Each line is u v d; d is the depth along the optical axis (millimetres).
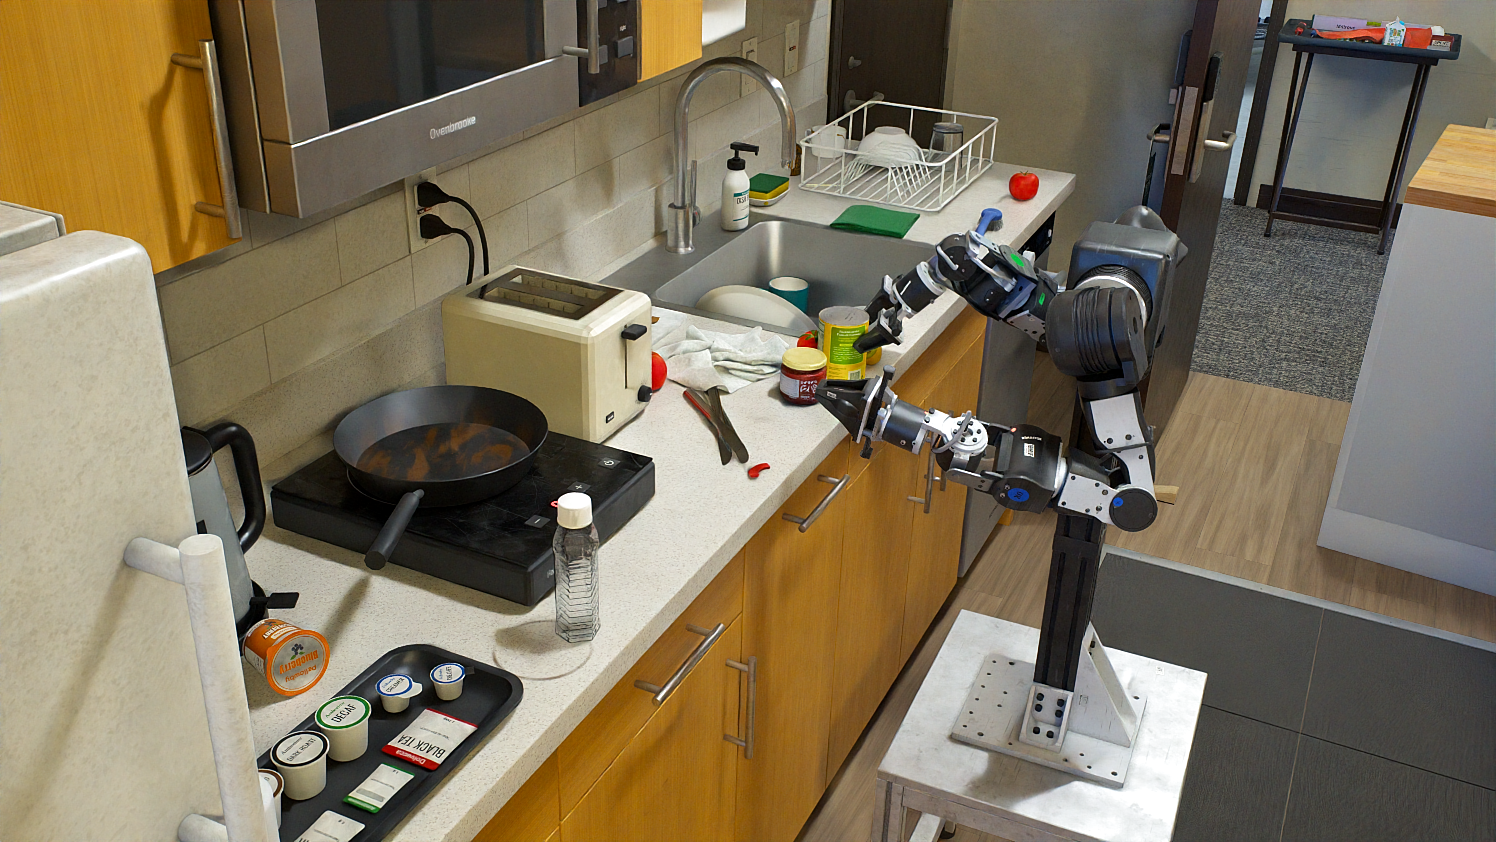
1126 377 1646
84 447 730
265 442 1825
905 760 2017
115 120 1128
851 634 2426
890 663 2723
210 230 1244
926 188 3024
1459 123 5519
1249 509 3650
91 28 1091
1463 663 3067
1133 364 1638
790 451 1918
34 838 760
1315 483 3788
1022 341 3135
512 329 1857
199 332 1697
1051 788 1975
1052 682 2050
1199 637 3118
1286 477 3814
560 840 1547
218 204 1245
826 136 3184
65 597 741
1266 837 2564
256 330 1783
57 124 1082
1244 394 4283
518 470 1652
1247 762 2747
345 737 1308
